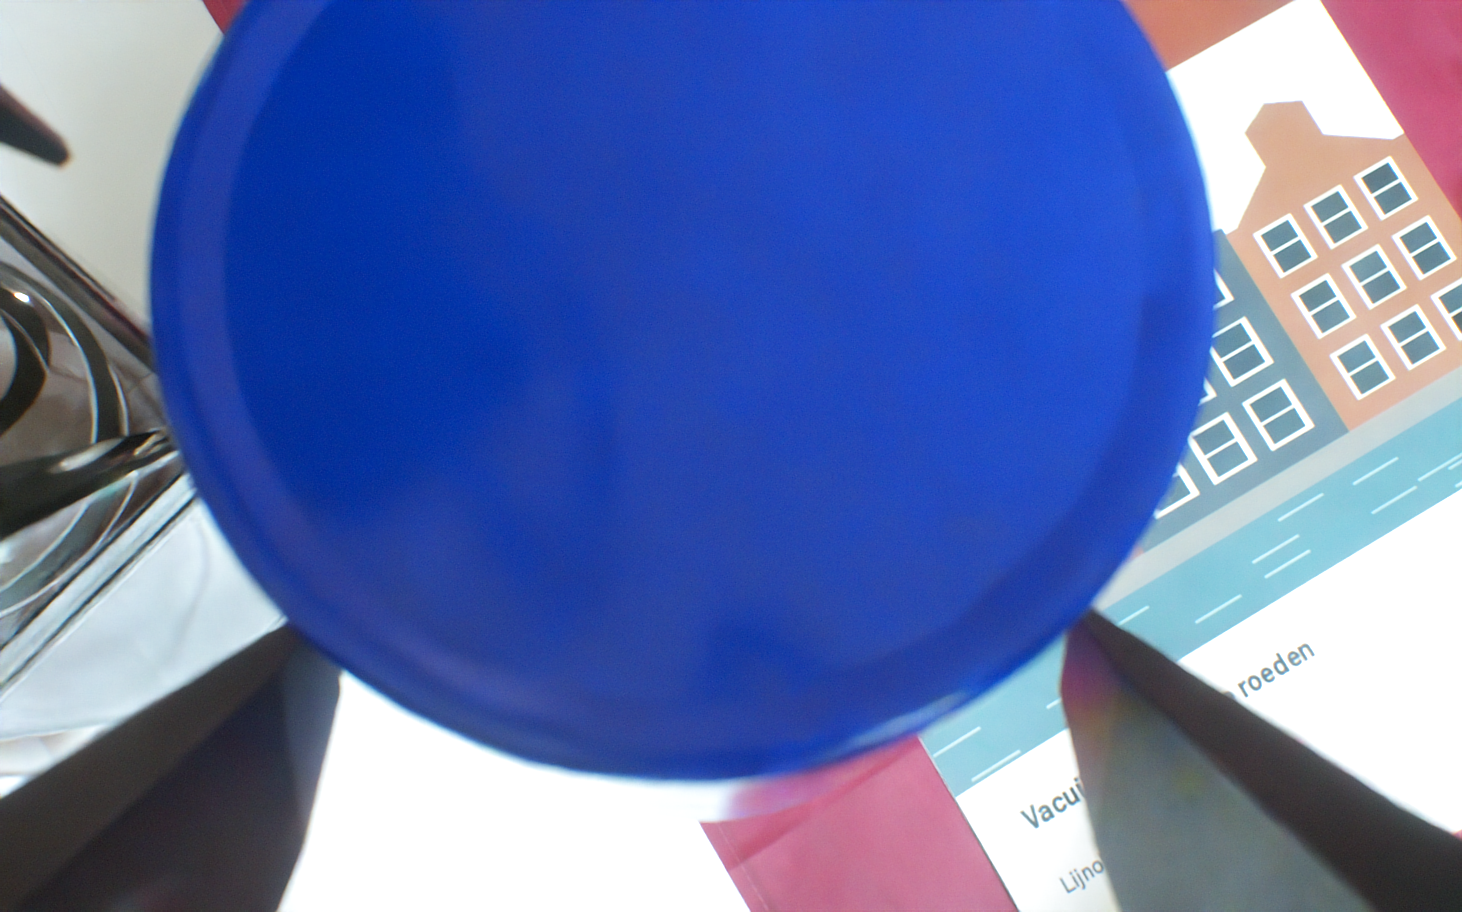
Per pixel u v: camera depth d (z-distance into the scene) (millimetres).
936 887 347
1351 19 394
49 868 82
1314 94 386
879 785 349
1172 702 105
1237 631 361
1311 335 375
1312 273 378
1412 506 370
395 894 336
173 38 363
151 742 97
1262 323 374
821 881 344
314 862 335
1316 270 378
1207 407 369
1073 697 124
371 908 335
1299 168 382
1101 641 116
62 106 358
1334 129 385
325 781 338
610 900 340
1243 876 94
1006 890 348
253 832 106
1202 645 359
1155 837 106
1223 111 383
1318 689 360
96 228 354
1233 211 379
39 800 90
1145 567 361
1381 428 373
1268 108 384
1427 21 396
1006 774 349
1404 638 364
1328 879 84
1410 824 89
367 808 338
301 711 115
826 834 346
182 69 362
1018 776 349
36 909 80
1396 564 367
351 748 340
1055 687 354
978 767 349
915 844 348
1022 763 350
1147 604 359
